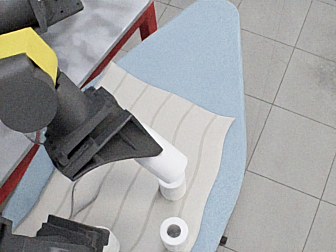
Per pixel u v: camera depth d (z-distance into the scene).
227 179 0.810
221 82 0.890
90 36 1.002
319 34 1.966
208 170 0.817
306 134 1.777
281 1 2.051
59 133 0.513
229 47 0.922
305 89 1.858
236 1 2.063
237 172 0.814
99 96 0.528
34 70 0.414
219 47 0.923
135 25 1.042
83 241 0.565
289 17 2.011
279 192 1.690
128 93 0.891
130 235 0.778
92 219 0.793
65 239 0.570
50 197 0.812
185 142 0.842
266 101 1.847
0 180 0.876
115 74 0.909
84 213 0.798
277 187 1.698
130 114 0.507
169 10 2.062
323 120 1.797
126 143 0.536
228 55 0.914
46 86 0.408
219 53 0.917
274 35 1.975
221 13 0.958
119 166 0.829
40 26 0.454
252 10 2.037
